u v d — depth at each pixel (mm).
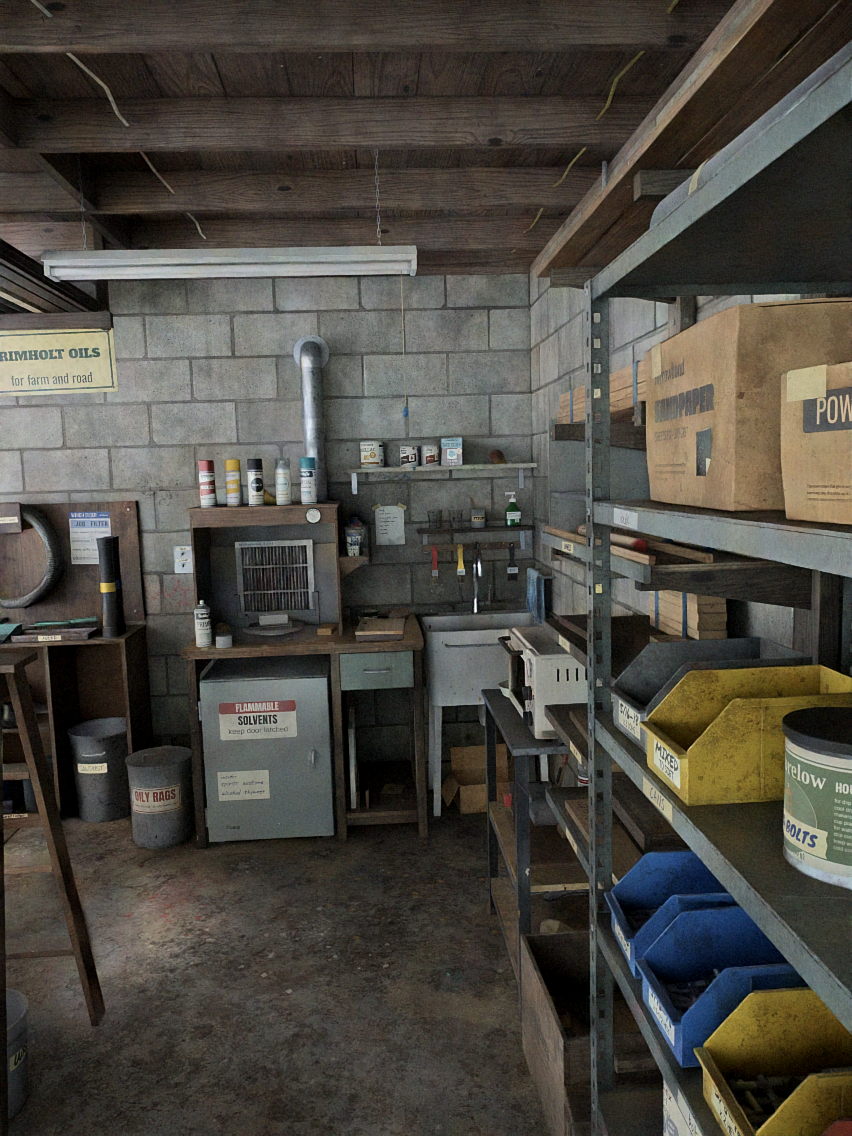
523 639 2592
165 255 2788
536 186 3206
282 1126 2086
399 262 2862
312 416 4031
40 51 1954
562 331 3509
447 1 1968
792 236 1064
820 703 994
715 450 977
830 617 1488
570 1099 1773
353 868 3441
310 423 4035
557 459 2812
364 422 4181
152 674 4257
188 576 4213
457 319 4153
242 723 3594
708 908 1192
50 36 1926
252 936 2954
